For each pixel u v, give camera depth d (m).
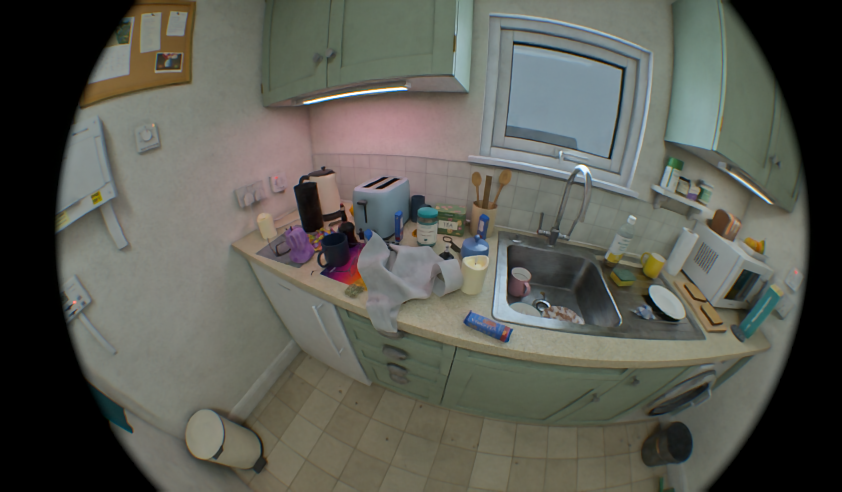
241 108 0.571
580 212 0.525
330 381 1.003
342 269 0.615
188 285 0.476
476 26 0.559
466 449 0.719
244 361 0.724
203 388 0.455
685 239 0.522
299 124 0.907
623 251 0.620
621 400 0.482
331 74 0.529
